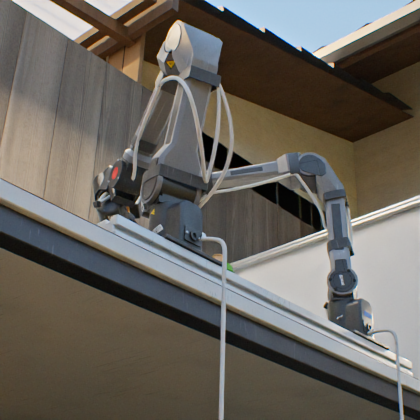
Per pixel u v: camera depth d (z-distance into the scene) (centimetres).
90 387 163.6
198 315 118.5
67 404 175.7
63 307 126.1
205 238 122.2
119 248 109.1
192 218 126.0
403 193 423.4
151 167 131.8
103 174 157.2
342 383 144.1
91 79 280.2
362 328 154.7
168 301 114.6
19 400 174.6
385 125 444.4
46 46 268.2
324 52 386.8
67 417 185.6
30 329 135.3
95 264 106.2
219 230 340.4
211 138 357.2
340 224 168.8
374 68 437.5
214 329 122.0
